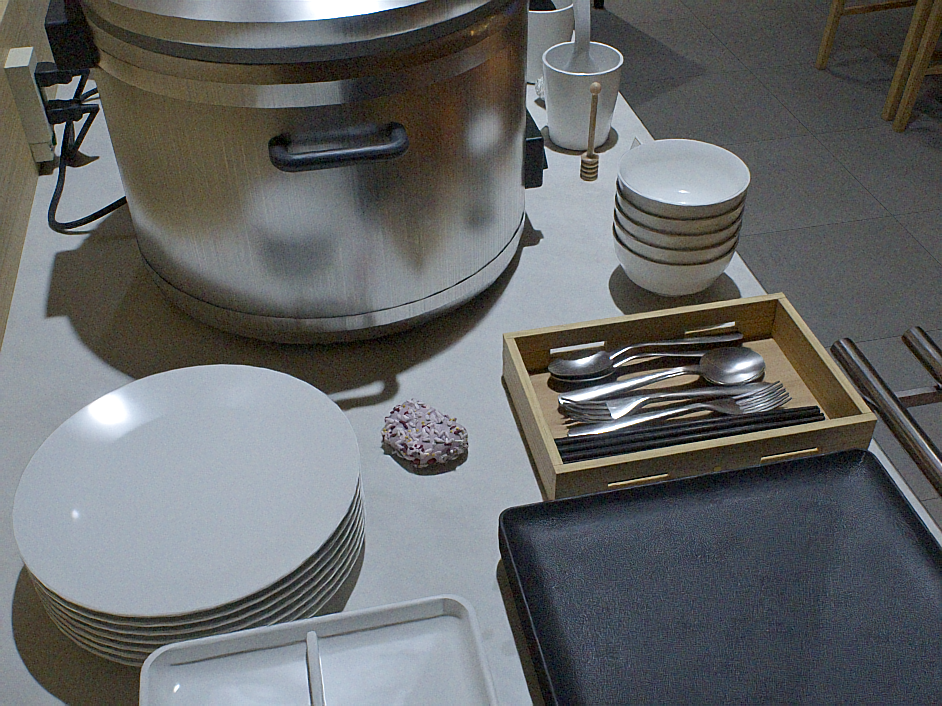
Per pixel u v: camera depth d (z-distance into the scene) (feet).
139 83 2.565
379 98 2.521
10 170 3.431
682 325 2.918
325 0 2.372
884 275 8.068
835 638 2.114
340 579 2.282
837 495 2.414
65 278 3.313
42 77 3.629
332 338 2.951
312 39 2.385
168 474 2.376
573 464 2.443
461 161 2.774
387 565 2.406
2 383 2.923
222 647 1.839
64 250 3.436
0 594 2.358
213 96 2.486
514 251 3.269
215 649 1.837
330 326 2.911
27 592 2.361
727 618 2.155
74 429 2.429
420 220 2.790
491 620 2.285
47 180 3.792
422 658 1.856
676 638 2.120
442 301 3.001
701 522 2.357
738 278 3.260
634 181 3.127
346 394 2.866
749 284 3.234
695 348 2.966
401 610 1.884
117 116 2.742
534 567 2.255
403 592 2.346
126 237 3.492
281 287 2.828
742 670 2.060
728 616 2.159
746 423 2.681
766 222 8.674
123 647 2.090
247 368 2.577
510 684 2.161
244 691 1.810
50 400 2.864
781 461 2.442
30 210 3.616
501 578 2.373
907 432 2.746
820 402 2.771
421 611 1.895
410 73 2.518
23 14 3.953
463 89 2.652
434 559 2.418
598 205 3.605
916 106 10.253
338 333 2.937
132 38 2.509
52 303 3.210
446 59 2.559
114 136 2.854
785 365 2.903
